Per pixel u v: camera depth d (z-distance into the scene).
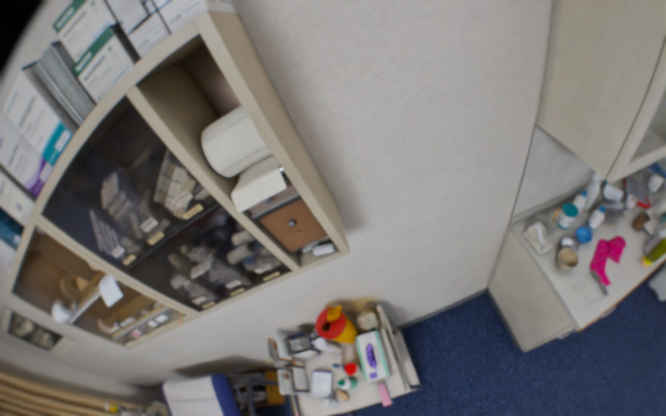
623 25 0.214
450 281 1.405
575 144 0.515
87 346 0.625
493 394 1.413
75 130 0.125
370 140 0.534
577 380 1.302
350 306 1.212
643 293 1.454
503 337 1.611
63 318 0.270
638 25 0.187
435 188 0.741
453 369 1.567
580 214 1.023
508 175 0.804
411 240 0.925
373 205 0.710
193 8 0.126
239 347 1.197
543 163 0.798
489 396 1.412
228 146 0.284
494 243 1.210
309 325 1.240
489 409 1.363
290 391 0.936
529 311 1.178
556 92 0.485
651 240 0.780
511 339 1.589
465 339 1.666
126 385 1.149
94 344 0.643
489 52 0.421
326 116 0.449
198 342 0.996
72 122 0.117
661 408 0.940
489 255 1.310
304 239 0.490
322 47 0.333
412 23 0.339
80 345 0.590
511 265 1.221
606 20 0.239
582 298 0.817
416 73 0.431
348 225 0.741
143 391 1.301
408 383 0.962
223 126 0.274
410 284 1.241
